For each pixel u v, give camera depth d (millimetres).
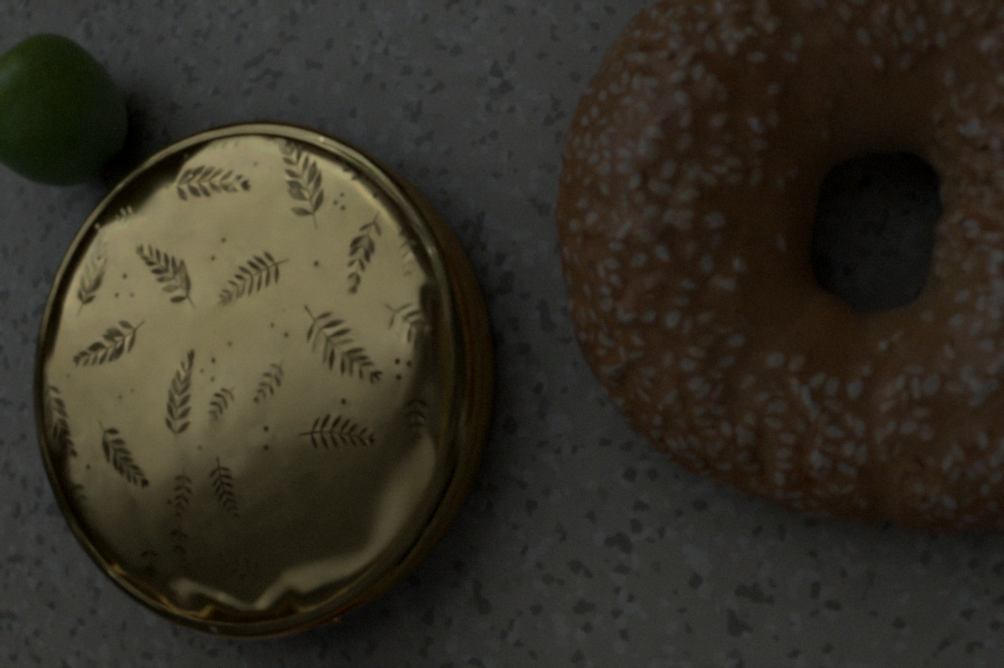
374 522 137
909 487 109
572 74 149
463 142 153
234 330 147
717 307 115
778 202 116
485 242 151
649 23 123
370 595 138
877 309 132
